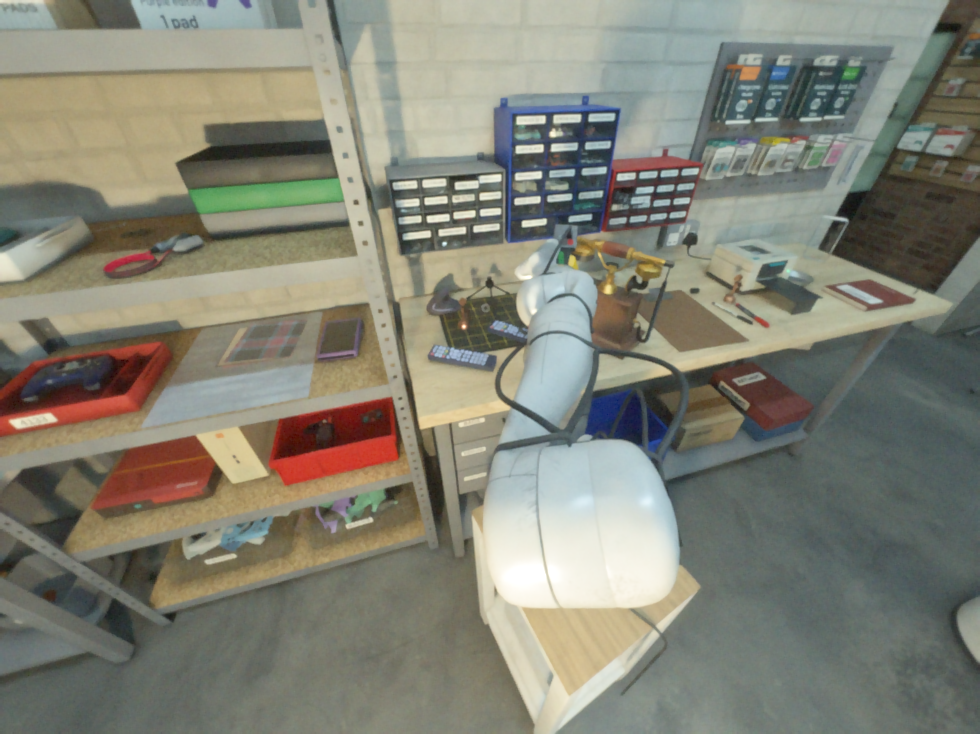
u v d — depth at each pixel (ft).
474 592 4.390
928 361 7.763
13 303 1.971
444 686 3.707
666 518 0.592
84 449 2.595
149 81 2.634
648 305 3.975
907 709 3.504
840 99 4.072
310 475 3.680
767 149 4.211
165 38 1.570
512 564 0.636
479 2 2.888
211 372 3.157
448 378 3.070
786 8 3.526
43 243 2.212
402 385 3.047
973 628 3.818
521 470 0.712
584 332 1.212
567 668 2.053
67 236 2.417
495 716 3.526
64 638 3.326
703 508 5.203
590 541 0.602
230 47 1.643
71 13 1.729
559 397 1.032
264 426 3.848
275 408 2.845
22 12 1.620
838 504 5.218
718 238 4.975
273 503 3.512
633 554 0.581
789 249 5.217
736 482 5.526
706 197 4.487
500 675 3.773
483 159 3.573
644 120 3.787
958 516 5.041
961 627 3.941
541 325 1.243
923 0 3.841
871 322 3.721
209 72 2.676
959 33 9.019
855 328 3.701
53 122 2.617
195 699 3.629
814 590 4.351
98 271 2.216
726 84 3.664
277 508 3.518
